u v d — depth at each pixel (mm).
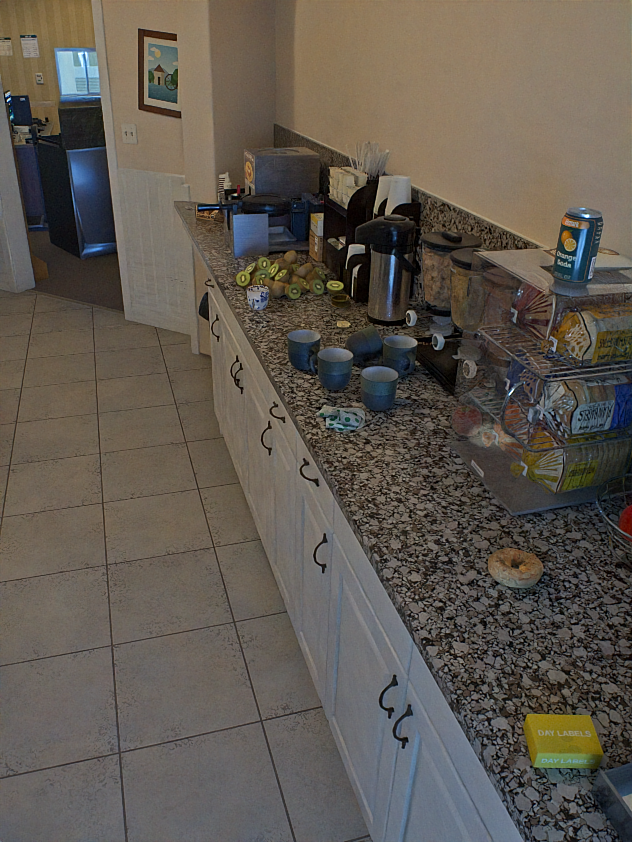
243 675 2097
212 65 3341
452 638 1050
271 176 3001
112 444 3253
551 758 849
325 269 2682
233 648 2189
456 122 2006
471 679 982
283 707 1998
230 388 2718
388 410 1686
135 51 3742
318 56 3100
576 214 1088
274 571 2289
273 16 3672
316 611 1782
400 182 2216
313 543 1720
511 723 918
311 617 1846
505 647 1035
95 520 2747
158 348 4243
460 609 1104
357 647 1460
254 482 2451
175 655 2158
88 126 5427
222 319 2693
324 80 3065
